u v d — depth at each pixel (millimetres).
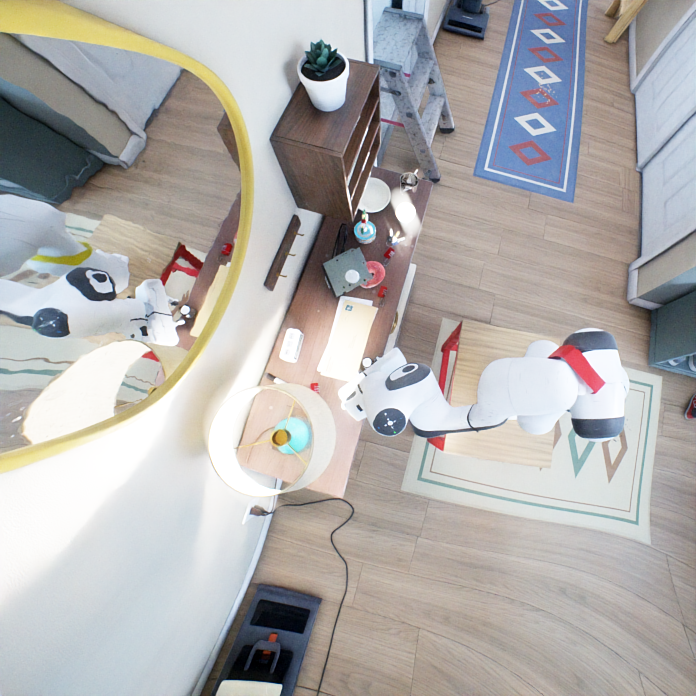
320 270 1276
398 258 1317
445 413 899
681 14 2388
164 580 885
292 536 1664
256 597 1537
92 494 573
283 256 1059
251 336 1022
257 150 789
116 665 881
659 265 1994
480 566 1692
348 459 1094
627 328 2166
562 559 1728
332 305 1240
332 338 1198
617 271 2283
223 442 816
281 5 684
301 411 1105
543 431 1000
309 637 1503
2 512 489
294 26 763
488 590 1659
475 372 1395
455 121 2546
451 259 2207
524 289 2187
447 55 2753
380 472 1803
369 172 1152
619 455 1918
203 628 1279
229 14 554
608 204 2441
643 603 1716
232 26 569
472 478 1826
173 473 752
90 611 711
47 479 505
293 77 844
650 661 1671
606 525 1792
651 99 2519
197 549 983
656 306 2161
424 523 1742
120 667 901
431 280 2152
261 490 804
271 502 1644
